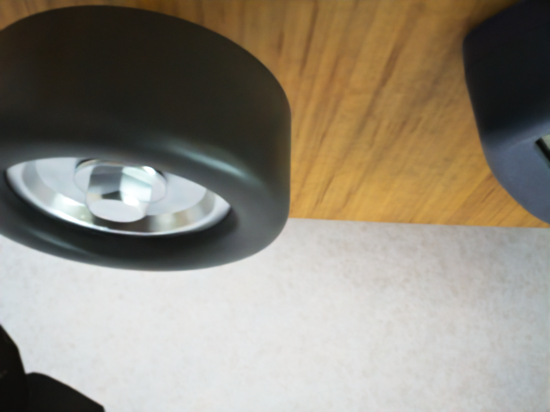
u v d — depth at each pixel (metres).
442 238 0.247
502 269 0.244
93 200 0.093
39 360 0.196
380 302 0.229
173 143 0.075
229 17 0.117
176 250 0.113
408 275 0.237
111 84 0.074
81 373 0.197
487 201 0.196
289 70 0.132
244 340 0.213
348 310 0.225
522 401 0.215
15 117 0.071
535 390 0.218
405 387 0.213
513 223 0.214
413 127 0.154
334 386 0.209
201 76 0.081
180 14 0.115
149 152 0.074
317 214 0.203
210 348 0.210
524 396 0.216
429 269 0.239
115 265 0.115
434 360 0.220
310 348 0.215
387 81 0.136
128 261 0.114
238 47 0.088
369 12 0.116
